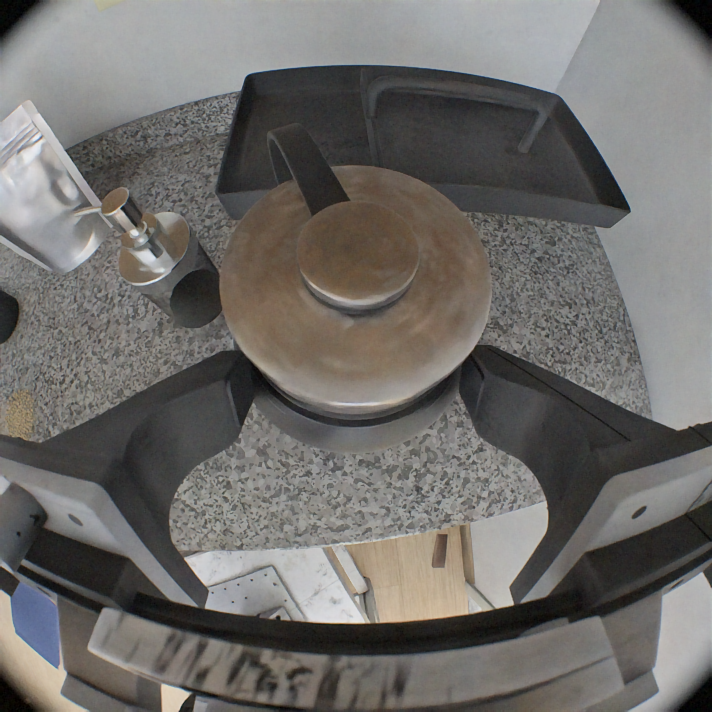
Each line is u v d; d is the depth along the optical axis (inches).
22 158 7.10
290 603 22.86
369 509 10.89
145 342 12.13
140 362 11.91
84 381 11.58
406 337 2.94
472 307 3.04
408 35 11.30
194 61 10.91
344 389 2.81
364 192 3.35
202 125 14.39
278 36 10.72
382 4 9.53
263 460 11.20
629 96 8.98
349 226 2.93
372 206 3.00
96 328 12.21
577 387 2.95
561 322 12.95
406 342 2.93
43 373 11.55
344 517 10.79
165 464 2.92
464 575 40.13
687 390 9.86
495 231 13.99
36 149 7.33
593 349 12.70
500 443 3.47
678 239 9.31
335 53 12.18
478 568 36.14
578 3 7.64
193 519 10.49
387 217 2.97
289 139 3.30
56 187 9.34
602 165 9.74
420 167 10.25
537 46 11.04
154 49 9.43
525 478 11.25
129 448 2.31
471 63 12.83
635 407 12.07
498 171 10.44
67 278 12.84
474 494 11.09
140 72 10.36
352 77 10.87
